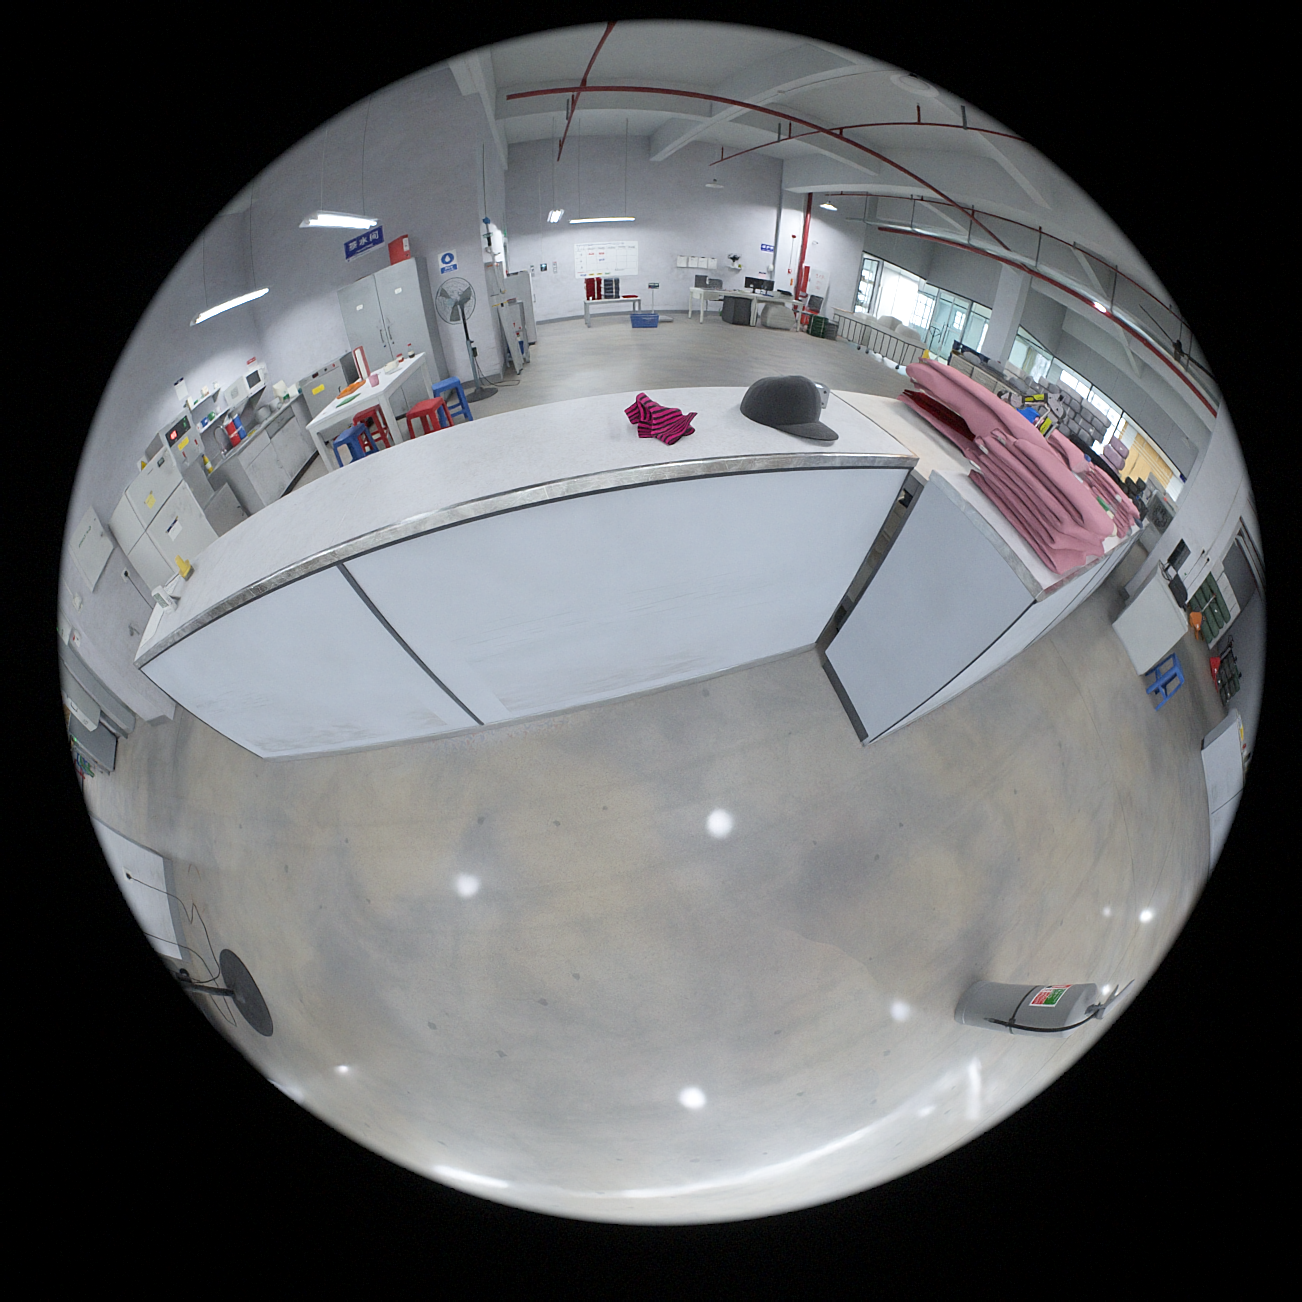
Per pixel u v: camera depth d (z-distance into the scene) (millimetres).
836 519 846
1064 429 3889
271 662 614
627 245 5084
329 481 644
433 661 837
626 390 3091
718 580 914
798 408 670
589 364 3719
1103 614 1674
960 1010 473
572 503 618
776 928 848
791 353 4601
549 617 843
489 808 1055
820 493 759
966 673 833
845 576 1077
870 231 4837
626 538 721
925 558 794
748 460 629
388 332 2233
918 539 802
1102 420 2783
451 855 942
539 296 5613
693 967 780
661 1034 629
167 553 778
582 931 842
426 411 2009
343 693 815
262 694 679
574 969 761
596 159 3076
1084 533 422
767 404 686
